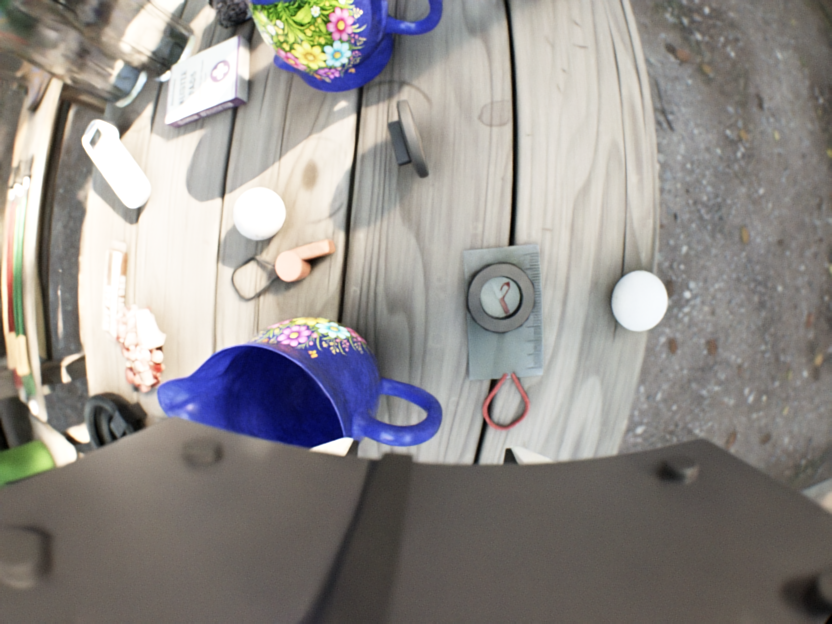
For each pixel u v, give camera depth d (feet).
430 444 0.834
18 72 2.392
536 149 0.769
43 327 3.763
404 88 0.866
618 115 0.699
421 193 0.852
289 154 0.958
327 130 0.926
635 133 0.685
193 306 1.054
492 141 0.801
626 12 0.667
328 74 0.818
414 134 0.672
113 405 1.067
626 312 0.608
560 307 0.749
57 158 3.783
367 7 0.621
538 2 0.750
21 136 3.218
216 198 1.030
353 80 0.863
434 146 0.843
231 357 0.611
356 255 0.898
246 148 1.002
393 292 0.870
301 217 0.944
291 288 0.950
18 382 2.890
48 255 3.827
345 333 0.704
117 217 1.184
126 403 1.134
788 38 1.666
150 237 1.120
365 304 0.890
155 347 1.074
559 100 0.747
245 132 1.005
